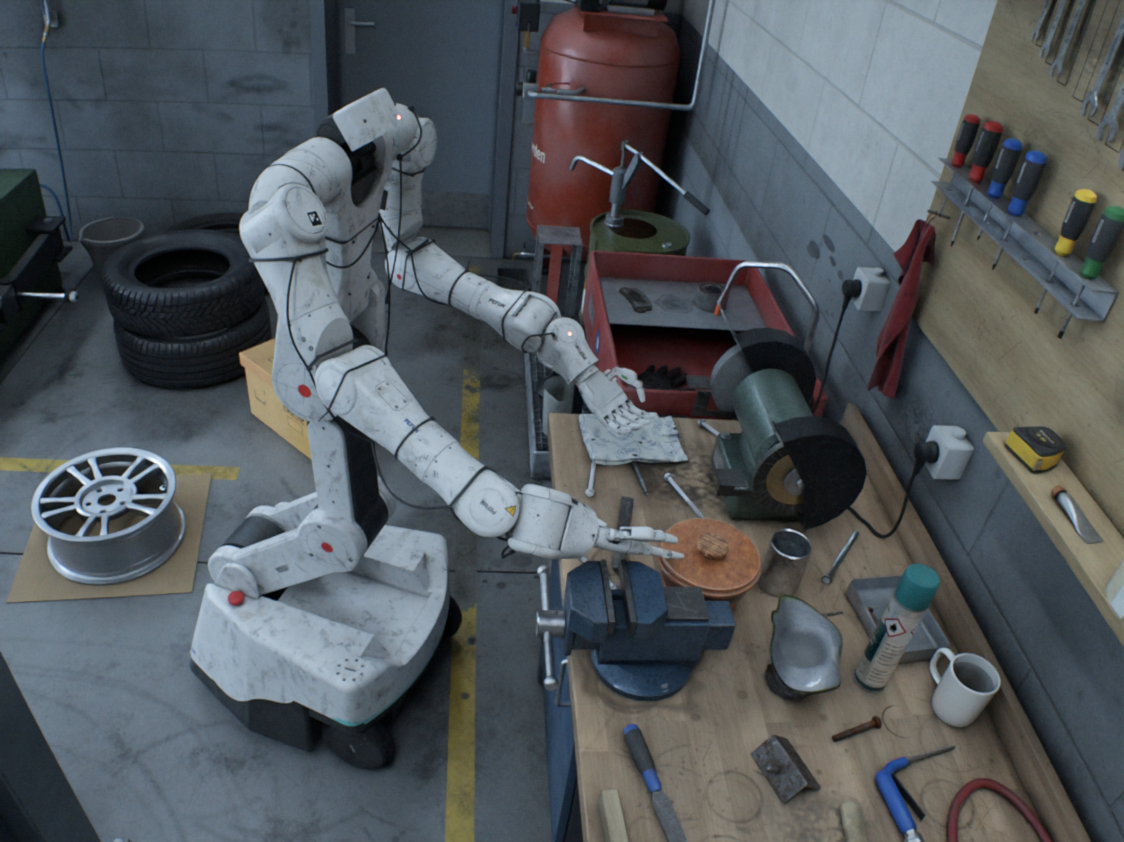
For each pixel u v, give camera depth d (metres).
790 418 1.552
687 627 1.269
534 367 3.440
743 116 2.879
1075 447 1.193
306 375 1.623
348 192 1.407
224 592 2.056
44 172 4.047
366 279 1.618
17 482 2.813
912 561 1.608
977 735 1.298
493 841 2.000
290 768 2.098
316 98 3.939
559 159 3.611
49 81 3.785
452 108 4.352
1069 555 1.058
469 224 4.746
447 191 4.623
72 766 2.021
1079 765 1.159
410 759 2.157
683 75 3.756
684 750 1.241
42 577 2.490
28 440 2.994
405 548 2.240
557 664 1.892
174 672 2.286
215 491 2.885
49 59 3.724
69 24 3.641
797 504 1.563
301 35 3.768
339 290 1.538
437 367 3.624
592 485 1.692
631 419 1.685
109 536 2.408
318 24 3.738
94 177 4.086
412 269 1.747
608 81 3.358
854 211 2.004
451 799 2.078
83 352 3.476
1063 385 1.224
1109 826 1.085
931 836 1.153
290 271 1.254
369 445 1.854
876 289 1.829
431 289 1.754
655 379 2.324
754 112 2.763
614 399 1.698
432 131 1.650
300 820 1.990
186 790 2.014
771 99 2.601
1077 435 1.190
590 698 1.302
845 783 1.215
